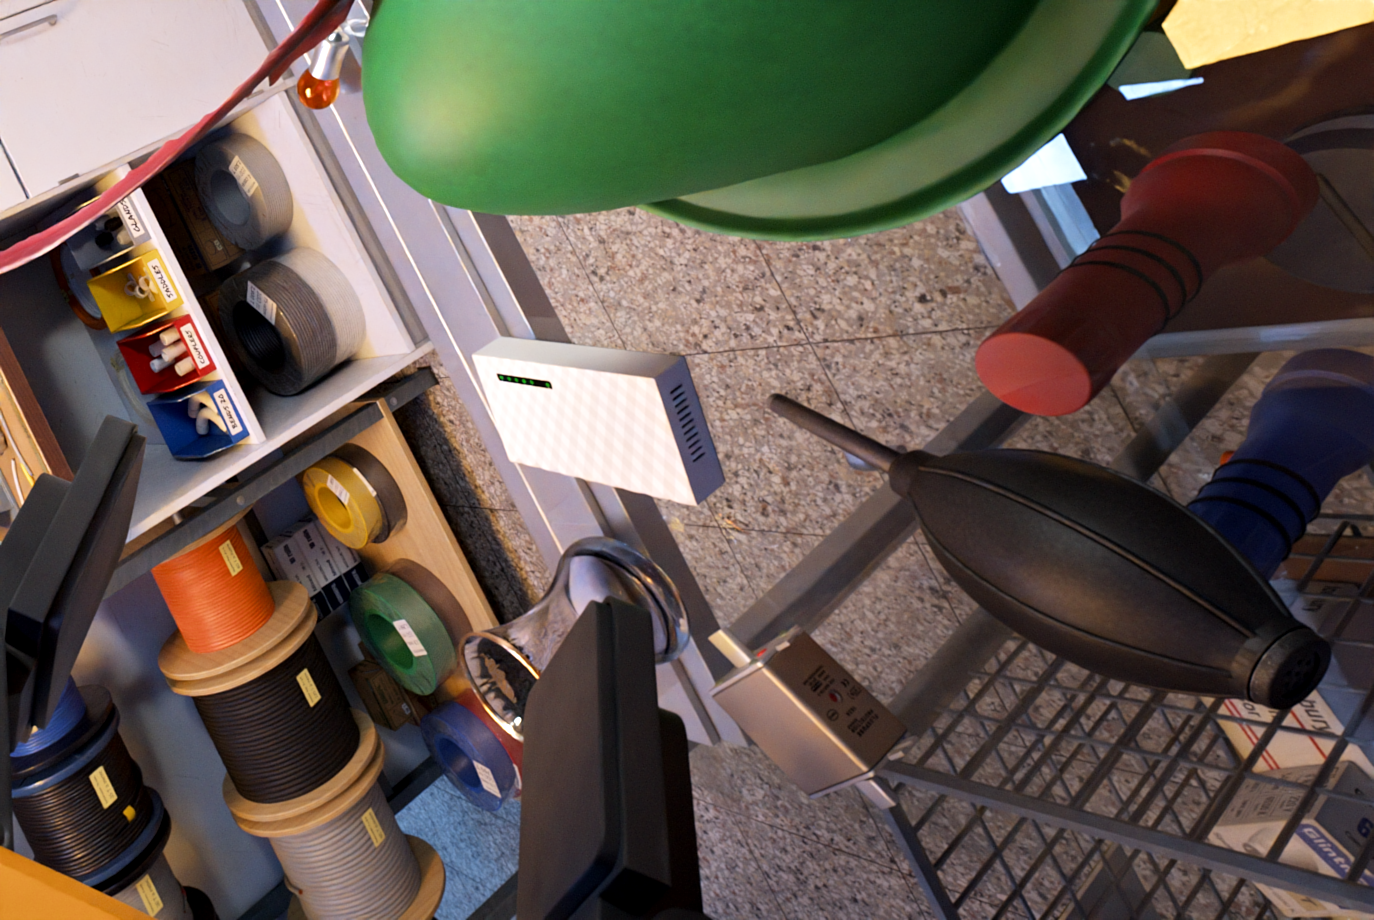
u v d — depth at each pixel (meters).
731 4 0.276
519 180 0.316
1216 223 0.422
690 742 0.565
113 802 1.858
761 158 0.313
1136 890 0.688
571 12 0.288
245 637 2.042
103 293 2.091
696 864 0.127
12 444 1.824
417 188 0.342
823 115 0.299
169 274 1.942
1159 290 0.397
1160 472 1.137
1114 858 0.687
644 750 0.130
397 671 2.206
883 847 1.661
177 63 1.984
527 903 0.139
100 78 1.923
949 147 0.319
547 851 0.137
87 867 1.828
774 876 1.897
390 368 2.013
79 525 0.149
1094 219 0.710
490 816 2.700
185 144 0.378
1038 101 0.295
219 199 2.308
